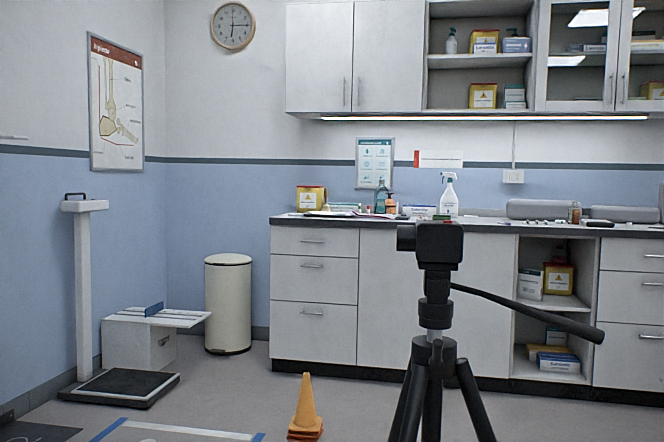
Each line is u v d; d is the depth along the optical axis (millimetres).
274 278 2939
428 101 3275
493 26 3169
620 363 2633
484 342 2750
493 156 3242
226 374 2993
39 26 2470
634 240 2576
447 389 2843
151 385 2658
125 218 3205
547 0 2802
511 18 3146
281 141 3486
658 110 2745
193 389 2776
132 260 3296
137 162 3302
